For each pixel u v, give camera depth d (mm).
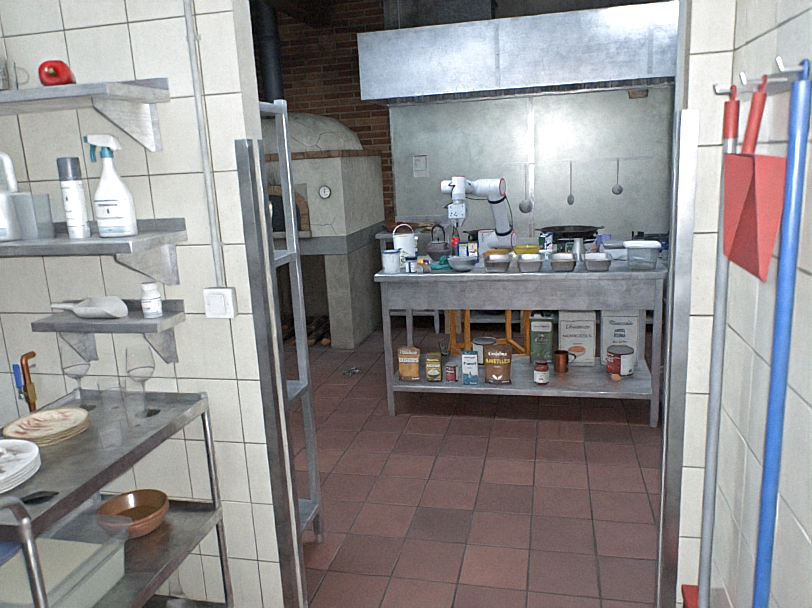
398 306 3731
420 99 5859
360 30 5936
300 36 6074
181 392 1966
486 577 2369
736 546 1411
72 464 1519
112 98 1604
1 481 1359
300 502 2615
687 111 1474
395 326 5992
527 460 3251
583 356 3997
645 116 5555
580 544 2536
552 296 3516
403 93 5042
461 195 3742
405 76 5010
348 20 5945
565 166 5797
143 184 1836
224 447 1976
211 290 1818
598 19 4614
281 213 5163
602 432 3524
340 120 6173
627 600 2212
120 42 1753
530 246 3883
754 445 1282
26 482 1441
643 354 4061
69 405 1912
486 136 5894
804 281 1026
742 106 1362
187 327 1909
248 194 1766
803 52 1030
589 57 4684
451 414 3881
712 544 1621
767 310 1204
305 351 2454
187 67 1726
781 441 1027
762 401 1233
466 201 6069
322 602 2282
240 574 2073
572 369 3960
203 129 1735
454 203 3763
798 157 927
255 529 2019
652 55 4587
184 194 1813
